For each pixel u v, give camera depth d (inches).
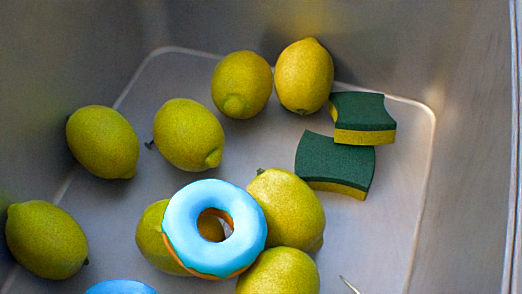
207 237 19.97
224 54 29.31
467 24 22.32
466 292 11.94
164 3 27.81
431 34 24.20
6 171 19.85
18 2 18.31
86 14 22.92
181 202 18.71
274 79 25.96
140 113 26.98
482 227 12.30
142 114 26.94
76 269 20.26
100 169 22.69
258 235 18.81
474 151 15.69
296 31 26.65
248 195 19.86
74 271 20.25
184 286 21.16
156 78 28.55
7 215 20.37
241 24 27.40
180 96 27.70
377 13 24.36
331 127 26.37
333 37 26.20
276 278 18.33
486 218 12.16
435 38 24.26
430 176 24.20
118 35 26.08
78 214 23.21
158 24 28.76
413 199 23.73
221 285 21.21
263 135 26.06
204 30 28.47
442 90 25.62
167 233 18.14
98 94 25.57
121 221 23.03
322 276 21.45
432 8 23.17
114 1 24.91
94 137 22.23
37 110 21.09
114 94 27.08
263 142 25.79
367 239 22.50
